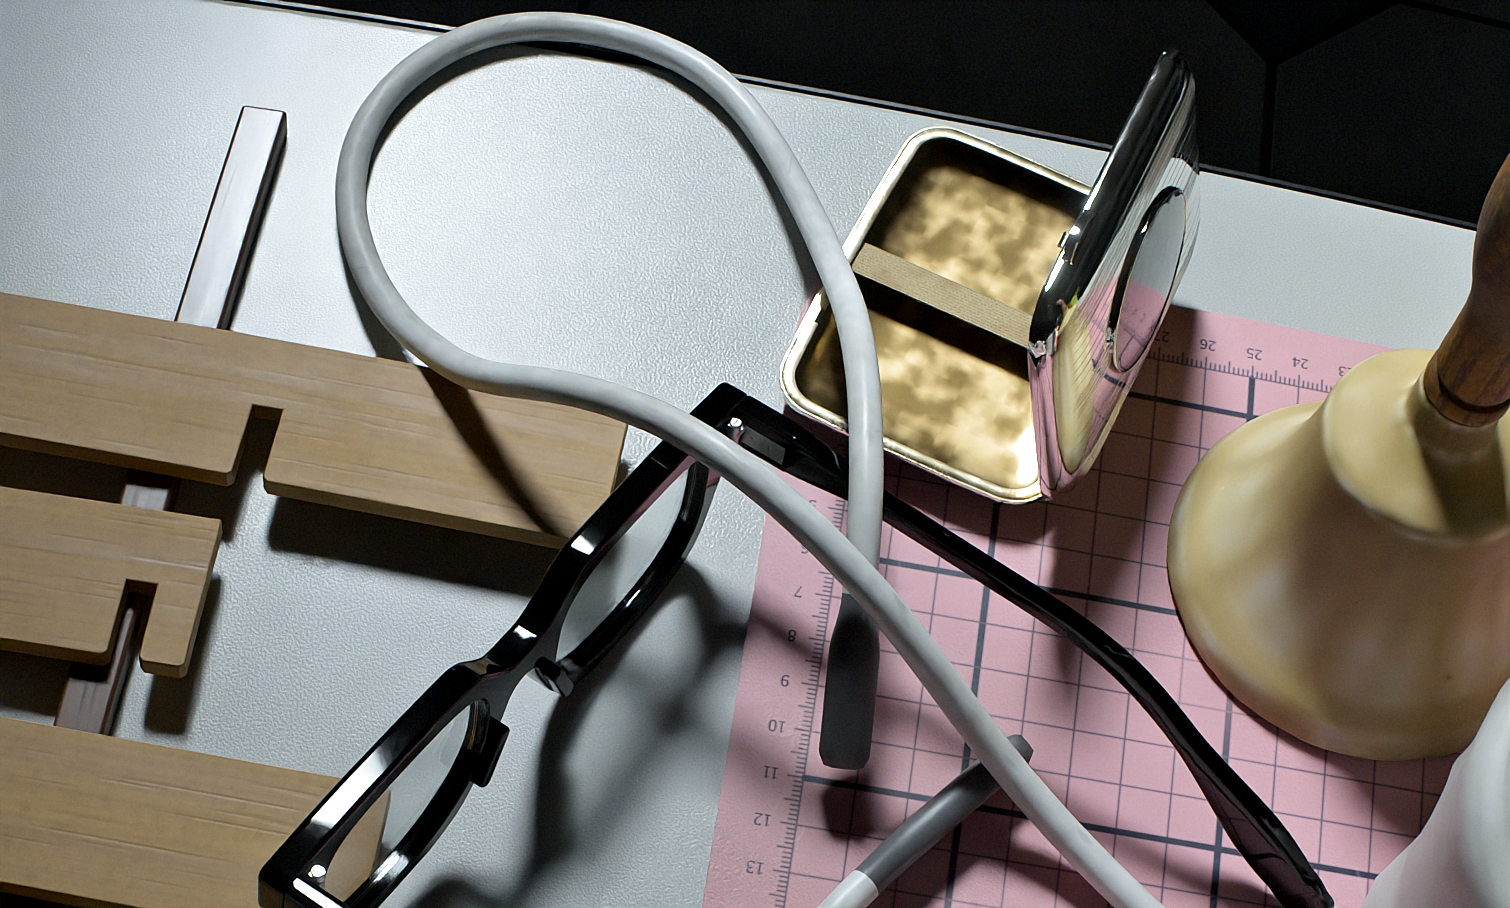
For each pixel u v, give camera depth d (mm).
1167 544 615
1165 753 597
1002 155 644
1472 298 524
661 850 584
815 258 623
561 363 628
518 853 582
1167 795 593
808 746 592
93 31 656
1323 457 569
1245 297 647
